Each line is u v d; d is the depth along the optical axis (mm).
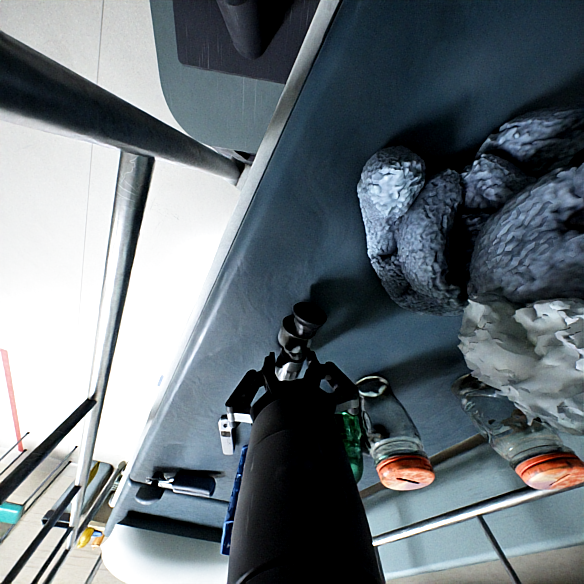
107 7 613
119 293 160
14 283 1093
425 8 135
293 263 226
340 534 79
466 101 158
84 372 1441
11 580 266
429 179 159
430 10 136
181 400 356
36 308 1172
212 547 699
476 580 407
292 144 175
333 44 147
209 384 333
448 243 142
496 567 394
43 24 632
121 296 164
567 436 381
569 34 140
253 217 206
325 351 292
